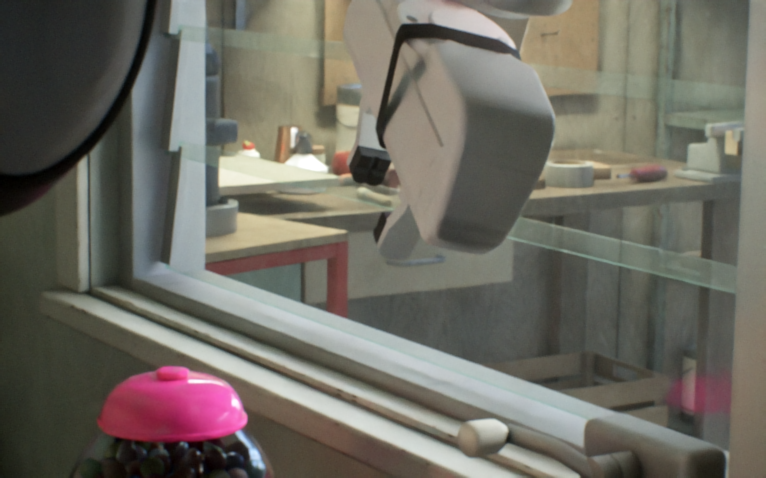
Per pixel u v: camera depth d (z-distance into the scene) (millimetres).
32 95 378
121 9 393
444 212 830
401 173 880
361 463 1242
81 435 1641
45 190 411
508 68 858
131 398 1053
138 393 1054
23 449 1762
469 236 840
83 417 1635
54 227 1657
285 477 1333
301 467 1312
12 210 406
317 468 1293
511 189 833
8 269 1760
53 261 1665
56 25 375
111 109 417
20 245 1729
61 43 377
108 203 1596
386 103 897
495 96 828
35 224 1694
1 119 376
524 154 827
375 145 965
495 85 837
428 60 847
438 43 852
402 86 898
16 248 1738
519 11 841
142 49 420
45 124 386
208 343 1419
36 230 1693
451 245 842
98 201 1591
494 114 821
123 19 395
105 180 1591
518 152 826
